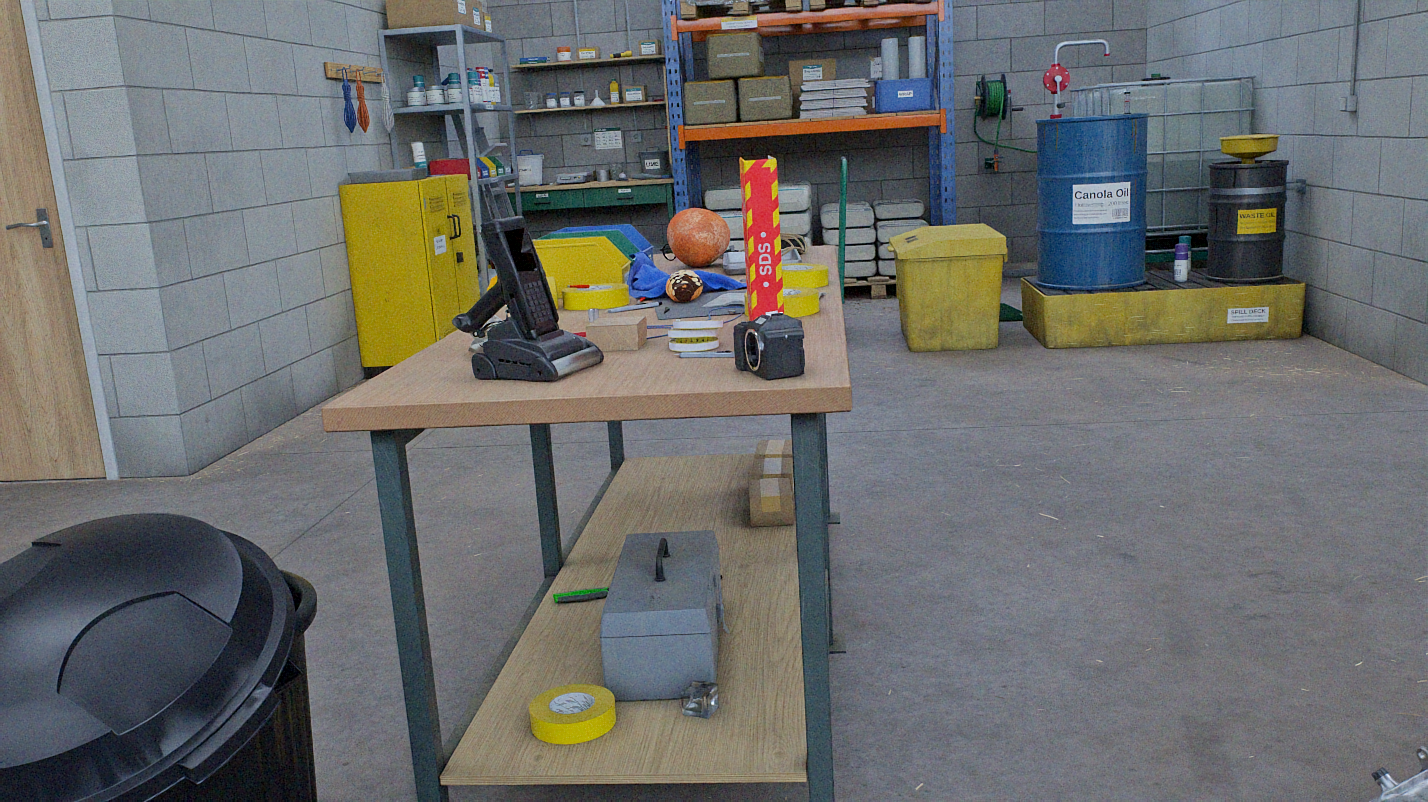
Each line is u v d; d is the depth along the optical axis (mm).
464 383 1865
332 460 4848
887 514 3756
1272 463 4027
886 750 2352
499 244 1855
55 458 4776
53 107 4449
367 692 2747
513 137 8006
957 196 9306
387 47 7107
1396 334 5183
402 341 6458
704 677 2135
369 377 6531
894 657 2756
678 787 2266
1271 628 2783
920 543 3482
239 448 5144
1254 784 2157
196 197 4876
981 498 3854
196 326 4836
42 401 4725
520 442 4947
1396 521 3417
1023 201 9272
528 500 4140
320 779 2378
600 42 9275
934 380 5618
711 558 2365
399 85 7284
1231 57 7113
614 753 1973
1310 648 2670
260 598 1581
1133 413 4791
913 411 5051
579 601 2631
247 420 5225
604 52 9290
